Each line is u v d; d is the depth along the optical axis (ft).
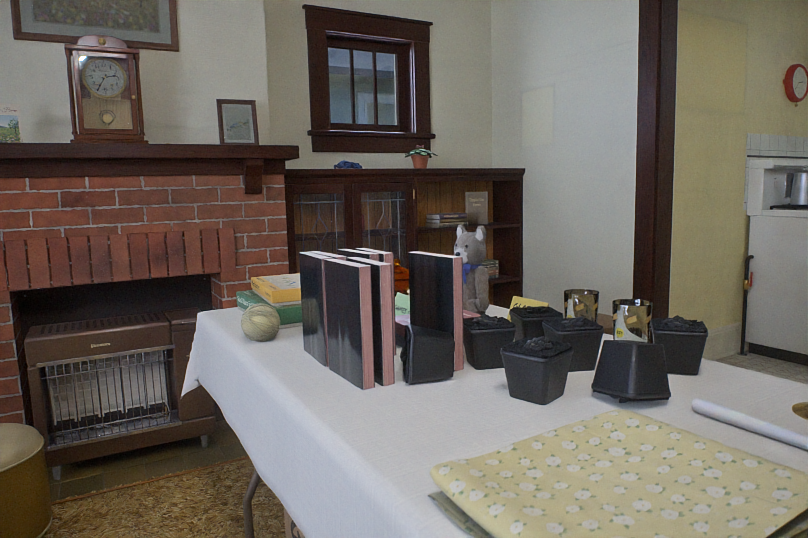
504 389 3.100
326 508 2.583
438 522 1.864
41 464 5.805
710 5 10.315
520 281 12.116
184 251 8.403
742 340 11.608
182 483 7.045
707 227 10.930
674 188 10.316
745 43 10.959
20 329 8.104
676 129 10.178
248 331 4.177
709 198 10.868
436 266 3.459
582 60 10.199
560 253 11.116
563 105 10.700
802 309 10.719
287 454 3.068
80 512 6.382
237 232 8.756
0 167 7.128
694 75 10.280
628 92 9.409
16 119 7.336
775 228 11.031
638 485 1.881
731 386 3.032
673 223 10.403
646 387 2.722
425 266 3.563
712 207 10.944
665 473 1.948
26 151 7.033
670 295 10.577
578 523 1.657
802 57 12.030
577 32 10.237
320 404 2.949
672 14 8.855
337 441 2.517
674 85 9.043
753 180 11.322
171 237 8.257
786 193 11.594
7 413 7.493
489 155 12.642
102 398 7.629
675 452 2.074
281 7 10.073
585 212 10.467
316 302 3.625
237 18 9.011
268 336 4.203
